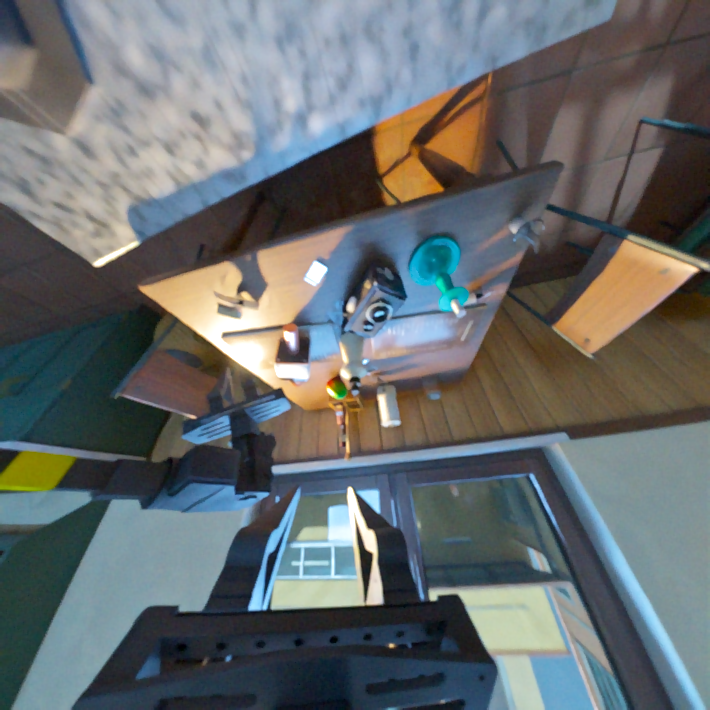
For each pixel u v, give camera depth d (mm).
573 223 1040
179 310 445
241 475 234
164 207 324
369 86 239
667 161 835
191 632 72
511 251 383
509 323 1112
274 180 820
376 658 66
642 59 609
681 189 927
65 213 318
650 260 427
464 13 201
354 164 796
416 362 707
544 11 201
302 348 521
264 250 351
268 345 558
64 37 189
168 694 57
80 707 54
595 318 581
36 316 1286
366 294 361
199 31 200
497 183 292
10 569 730
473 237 356
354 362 483
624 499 635
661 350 854
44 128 237
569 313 645
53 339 1252
